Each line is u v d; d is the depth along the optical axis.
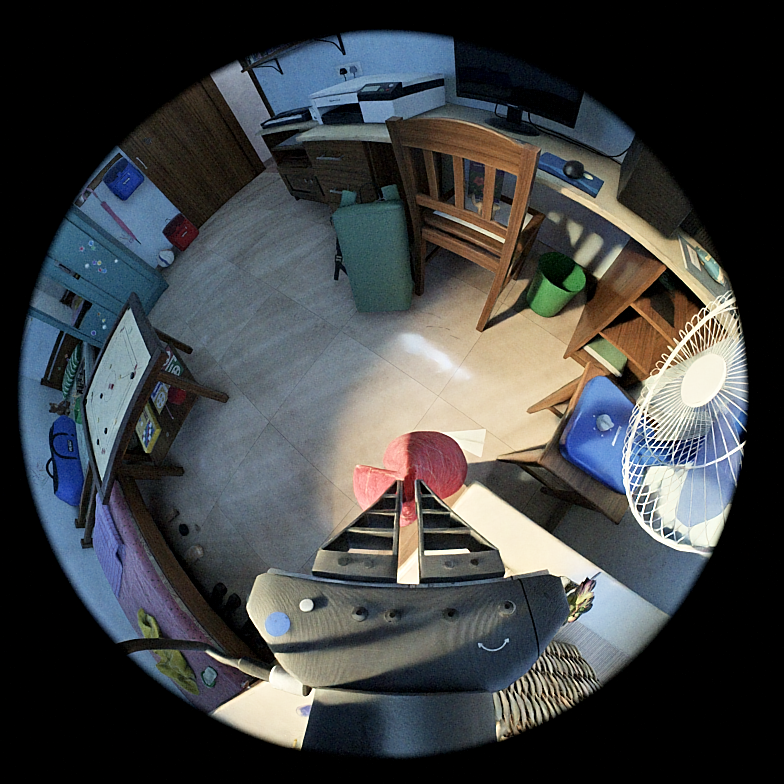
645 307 0.500
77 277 0.883
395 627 0.064
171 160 1.164
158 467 1.047
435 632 0.061
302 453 1.123
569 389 0.617
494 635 0.055
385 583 0.090
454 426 1.033
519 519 0.266
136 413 0.707
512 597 0.068
